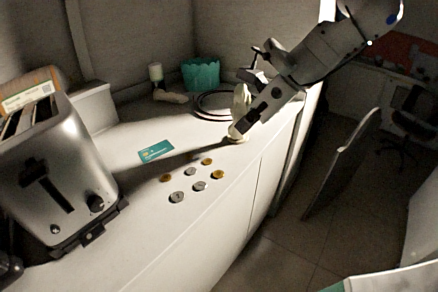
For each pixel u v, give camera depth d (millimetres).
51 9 331
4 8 215
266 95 297
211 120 530
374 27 165
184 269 344
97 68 542
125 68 636
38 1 287
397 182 1264
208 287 628
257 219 844
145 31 638
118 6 503
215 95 703
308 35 238
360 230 965
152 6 609
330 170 794
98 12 457
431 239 498
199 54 895
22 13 265
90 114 448
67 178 169
